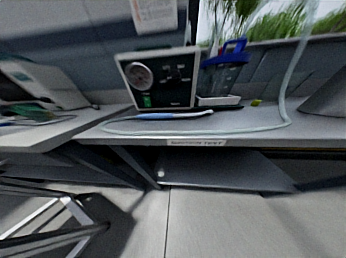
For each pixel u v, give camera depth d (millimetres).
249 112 230
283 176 487
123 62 190
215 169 551
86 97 492
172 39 315
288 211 536
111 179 530
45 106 381
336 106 166
